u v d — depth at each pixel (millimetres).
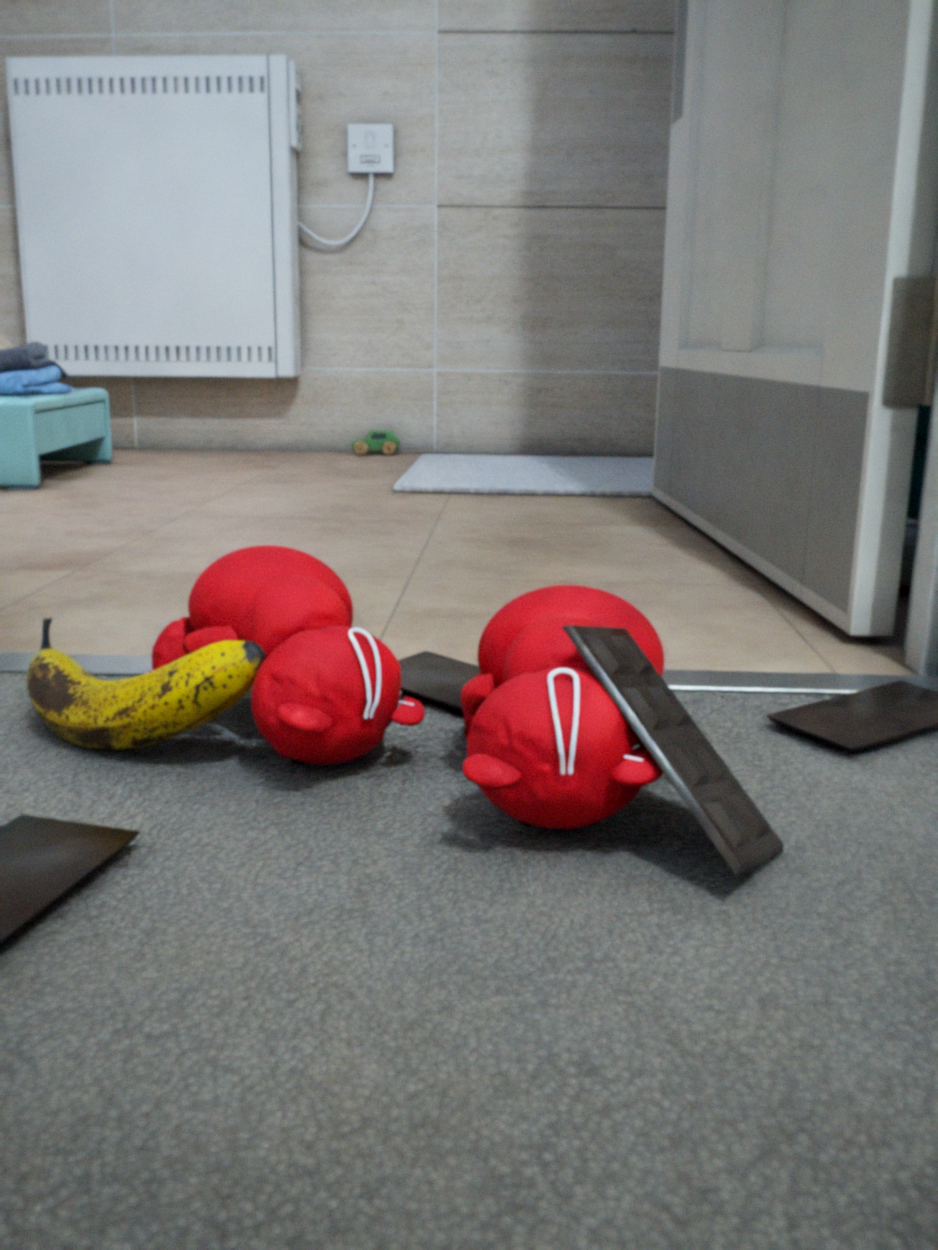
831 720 639
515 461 1970
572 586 566
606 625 541
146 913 433
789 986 389
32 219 2004
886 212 757
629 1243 276
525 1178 297
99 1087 331
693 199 1348
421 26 1995
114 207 1992
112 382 2190
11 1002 373
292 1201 288
